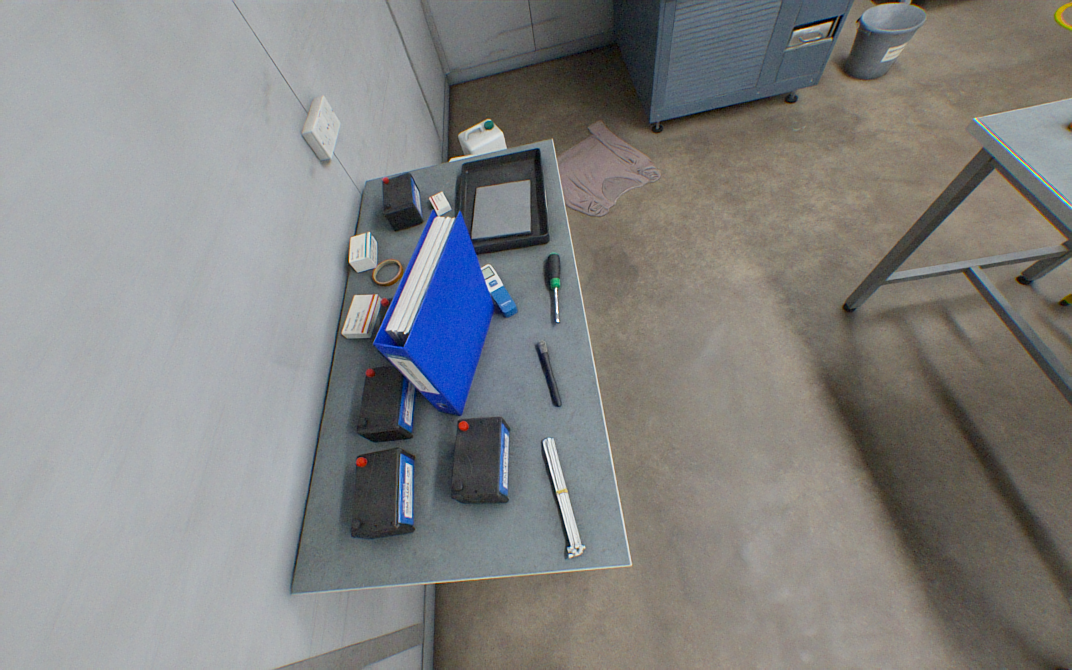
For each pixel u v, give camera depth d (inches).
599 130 96.36
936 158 74.36
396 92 73.39
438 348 27.86
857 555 48.82
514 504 29.95
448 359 29.82
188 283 26.66
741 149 84.94
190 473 24.79
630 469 58.55
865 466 53.10
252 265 32.46
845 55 92.90
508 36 110.99
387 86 69.29
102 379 20.99
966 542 47.46
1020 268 61.68
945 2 95.12
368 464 30.44
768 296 67.52
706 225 77.12
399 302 25.60
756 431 57.74
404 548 29.95
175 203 26.65
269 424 31.60
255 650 27.28
